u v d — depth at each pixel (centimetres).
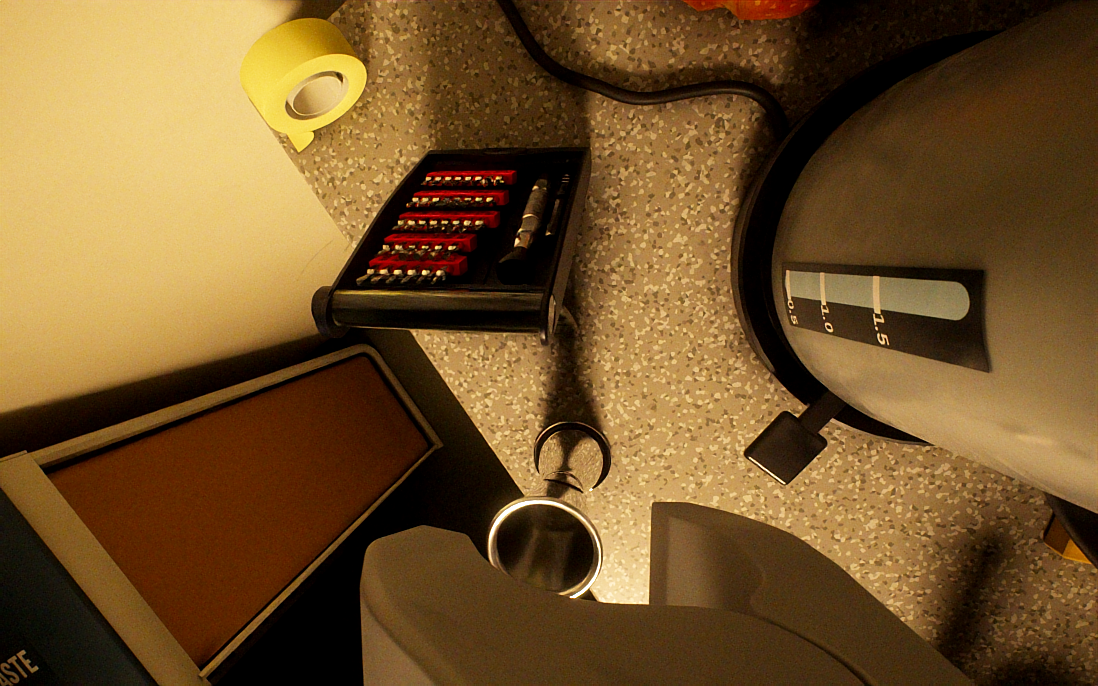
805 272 19.7
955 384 13.0
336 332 18.8
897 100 17.7
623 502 30.9
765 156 25.8
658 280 27.8
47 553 52.2
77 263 39.8
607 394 29.6
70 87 26.3
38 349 48.0
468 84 27.3
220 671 99.7
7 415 56.9
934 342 13.1
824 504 28.9
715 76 25.4
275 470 85.2
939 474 27.6
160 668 55.5
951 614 29.0
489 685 7.2
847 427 25.7
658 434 29.6
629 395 29.4
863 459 28.0
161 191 38.0
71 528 55.6
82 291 43.6
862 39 24.1
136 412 84.8
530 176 26.2
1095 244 8.8
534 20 26.2
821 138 22.9
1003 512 27.4
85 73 26.1
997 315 11.0
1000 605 28.5
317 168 29.6
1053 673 28.8
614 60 26.0
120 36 25.5
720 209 26.6
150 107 30.5
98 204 35.3
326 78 26.9
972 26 23.3
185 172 37.6
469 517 135.2
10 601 54.1
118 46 25.9
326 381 108.2
